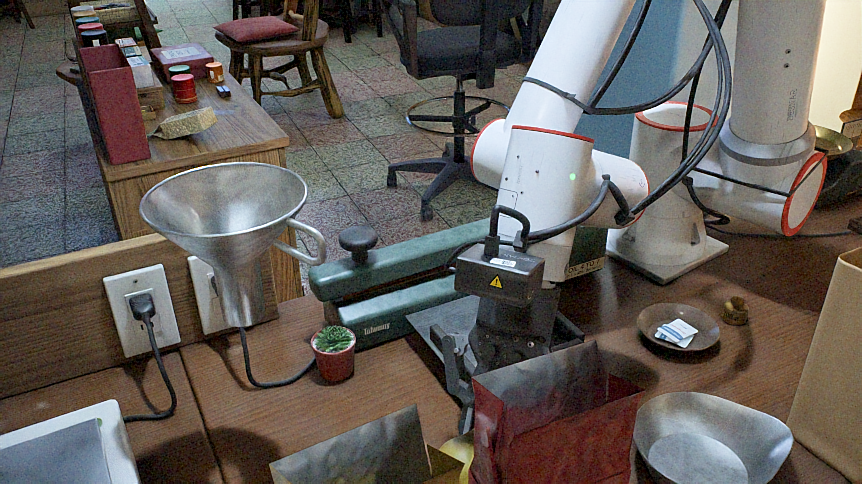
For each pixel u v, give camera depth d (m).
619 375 0.911
